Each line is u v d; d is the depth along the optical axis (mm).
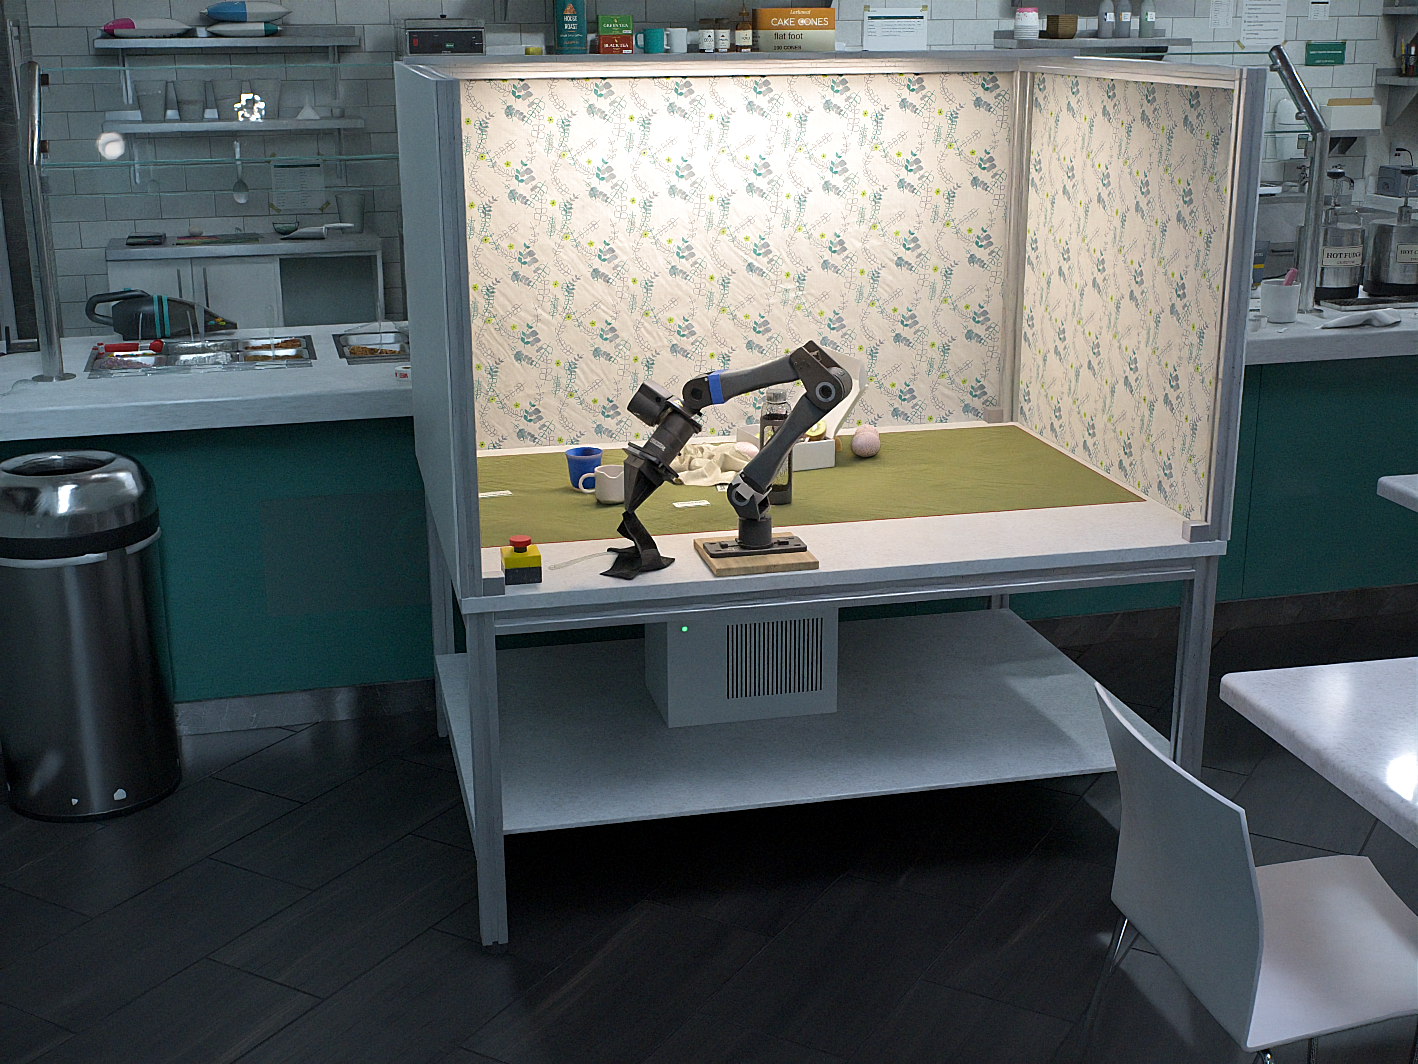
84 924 3517
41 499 3745
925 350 4411
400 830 3908
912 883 3658
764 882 3666
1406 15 7856
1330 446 5010
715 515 3673
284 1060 3056
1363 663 2723
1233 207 3294
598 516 3671
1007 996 3239
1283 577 5094
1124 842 2637
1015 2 7424
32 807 3961
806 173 4216
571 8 6844
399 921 3518
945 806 4008
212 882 3680
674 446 3335
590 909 3560
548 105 4038
